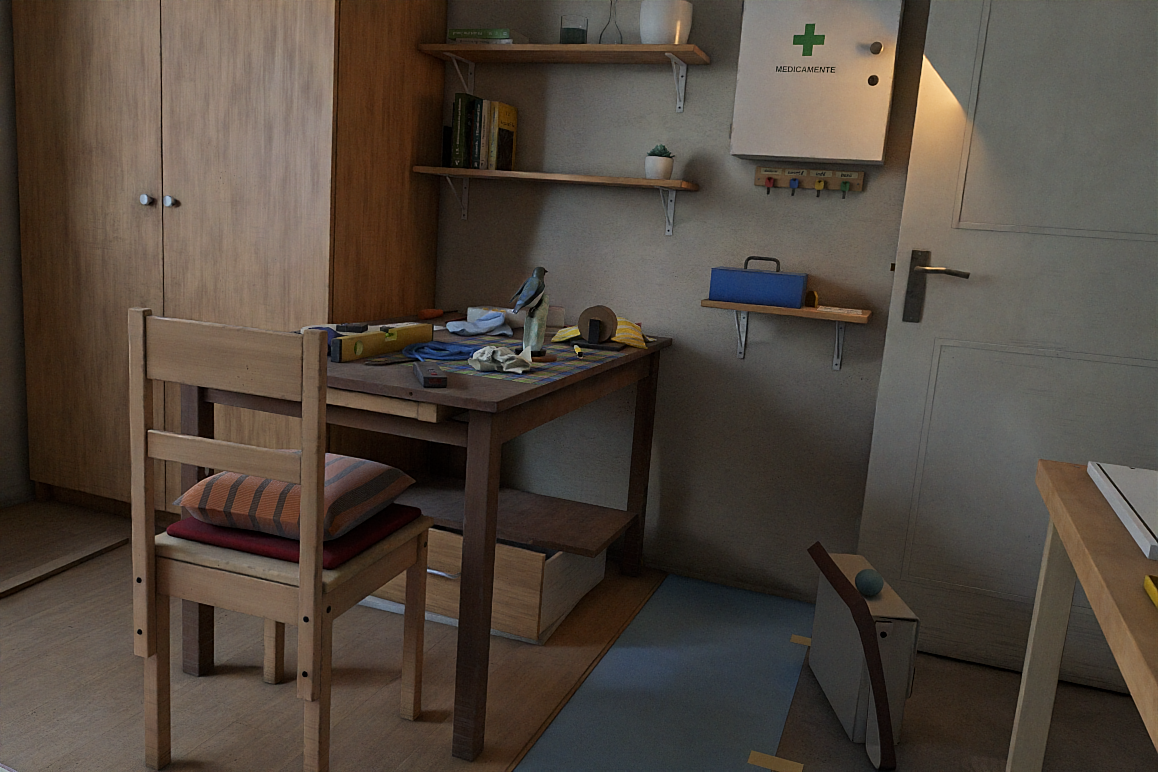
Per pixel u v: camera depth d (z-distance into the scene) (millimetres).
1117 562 935
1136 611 808
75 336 2856
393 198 2716
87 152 2729
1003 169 2190
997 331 2247
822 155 2372
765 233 2605
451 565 2357
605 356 2239
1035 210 2180
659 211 2710
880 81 2296
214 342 1481
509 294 2929
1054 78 2127
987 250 2228
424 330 2203
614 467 2880
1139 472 1272
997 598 2339
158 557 1613
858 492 2612
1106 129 2107
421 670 1921
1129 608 814
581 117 2757
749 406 2693
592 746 1885
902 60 2411
